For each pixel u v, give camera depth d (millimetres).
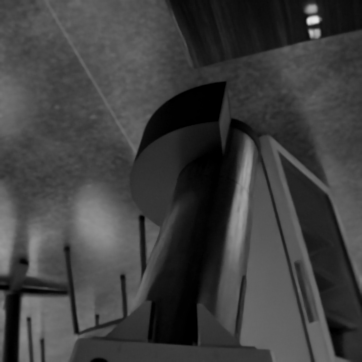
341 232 1853
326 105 1640
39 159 1729
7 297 2413
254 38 477
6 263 2306
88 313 2864
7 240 2140
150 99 1552
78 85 1476
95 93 1509
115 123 1623
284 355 1295
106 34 1337
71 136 1652
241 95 1572
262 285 1445
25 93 1478
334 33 478
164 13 1300
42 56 1374
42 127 1604
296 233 1455
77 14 1274
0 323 2909
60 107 1541
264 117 1663
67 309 2795
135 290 2655
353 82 1562
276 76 1518
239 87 1544
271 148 1666
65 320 2929
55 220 2045
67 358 3544
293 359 1273
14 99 1493
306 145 1801
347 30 475
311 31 474
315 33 476
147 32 1345
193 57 490
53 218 2032
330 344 1259
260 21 460
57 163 1756
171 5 438
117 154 1748
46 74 1428
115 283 2566
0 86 1444
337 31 476
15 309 2372
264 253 1493
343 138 1787
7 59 1367
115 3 1259
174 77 1488
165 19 1316
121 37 1351
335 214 1905
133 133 1669
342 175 1975
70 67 1417
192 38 471
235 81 1522
